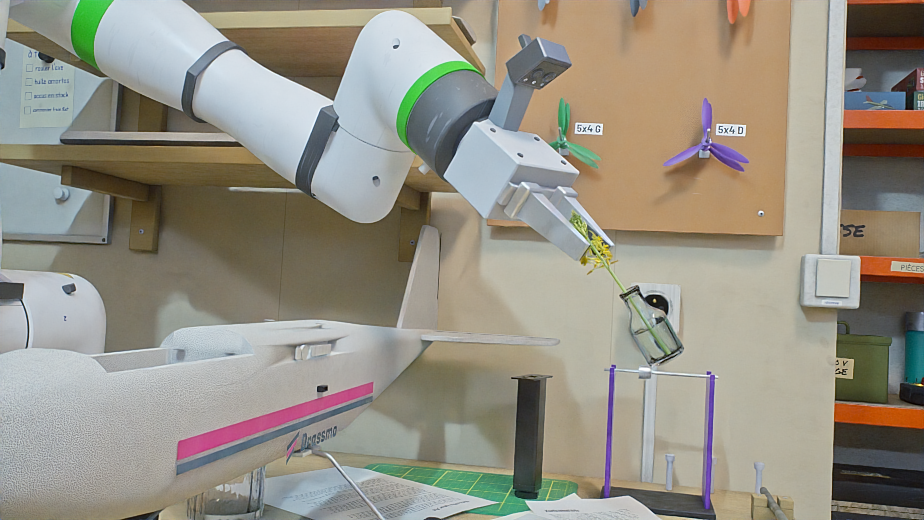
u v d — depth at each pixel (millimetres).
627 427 1219
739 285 1198
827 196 1169
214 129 1390
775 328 1184
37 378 394
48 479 390
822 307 1172
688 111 1197
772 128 1171
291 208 1352
